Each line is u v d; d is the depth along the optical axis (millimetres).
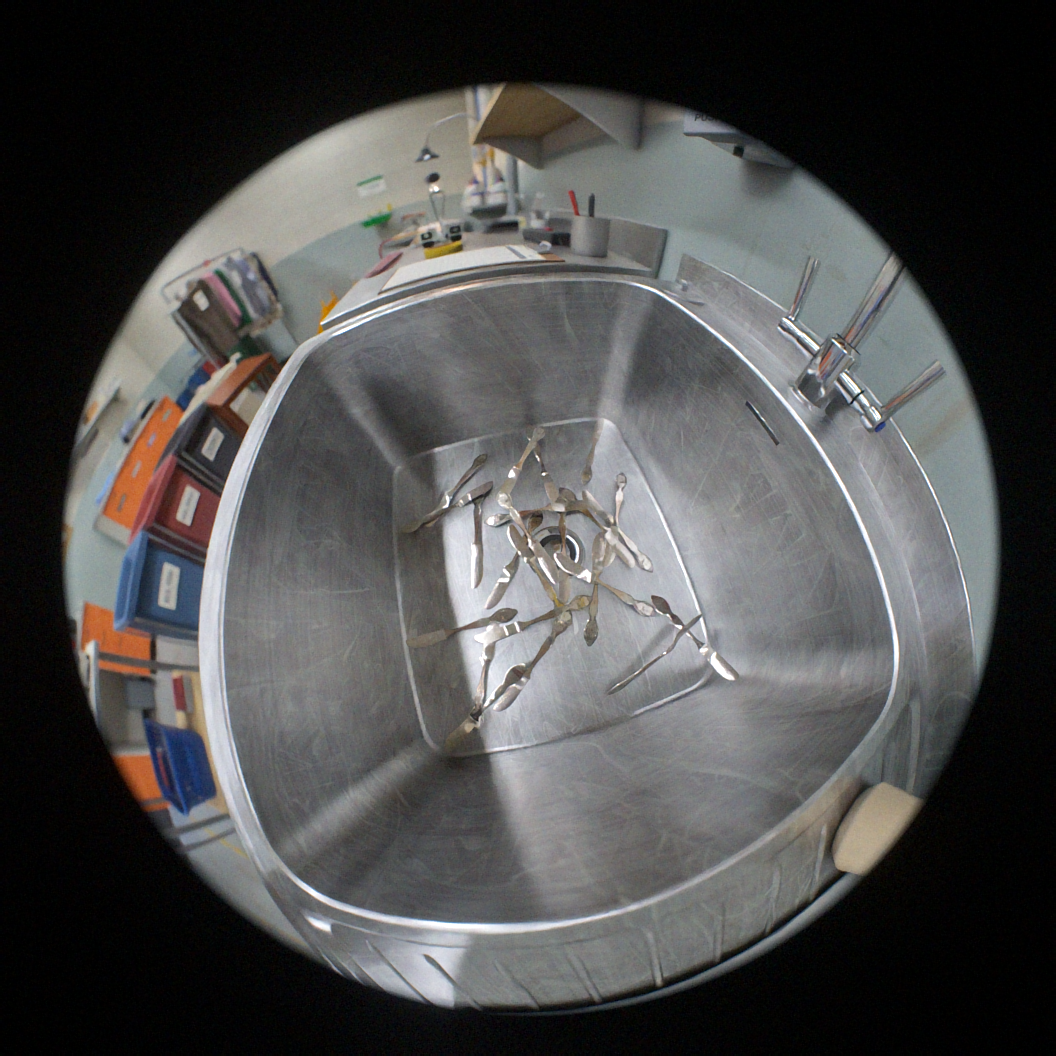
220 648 97
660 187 153
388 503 434
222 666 93
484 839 127
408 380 341
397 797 183
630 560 397
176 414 1153
